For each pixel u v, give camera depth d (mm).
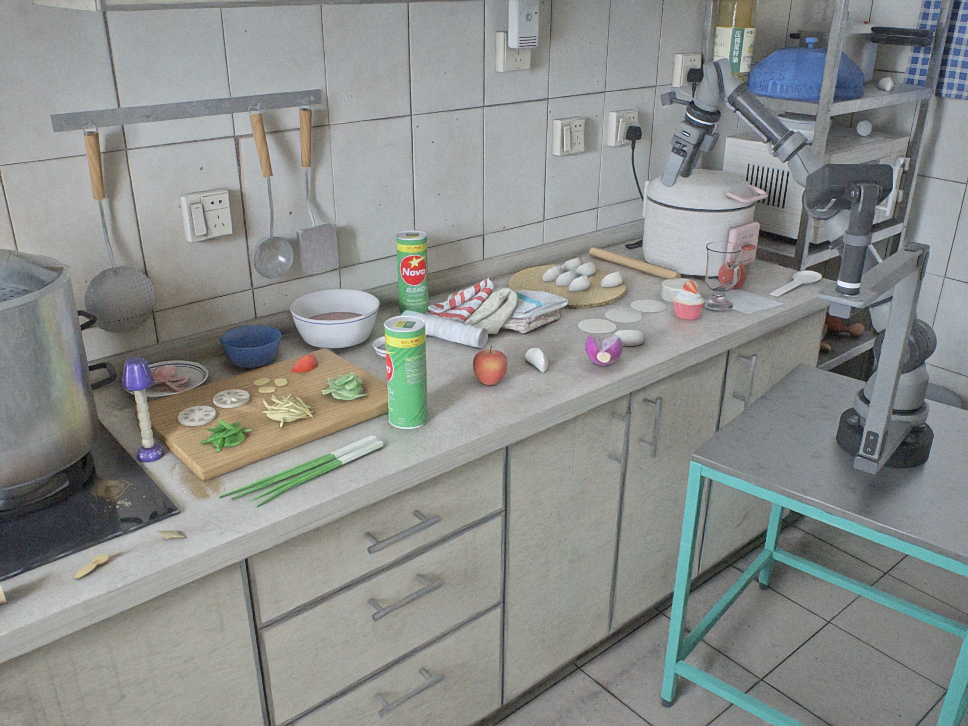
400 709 1572
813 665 2032
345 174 1776
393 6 1721
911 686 1973
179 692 1230
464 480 1480
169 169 1537
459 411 1491
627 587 1965
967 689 1791
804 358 2167
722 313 1920
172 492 1257
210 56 1519
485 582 1613
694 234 2073
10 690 1058
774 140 1614
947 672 2012
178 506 1224
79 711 1133
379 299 1918
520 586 1690
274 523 1193
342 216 1805
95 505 1213
